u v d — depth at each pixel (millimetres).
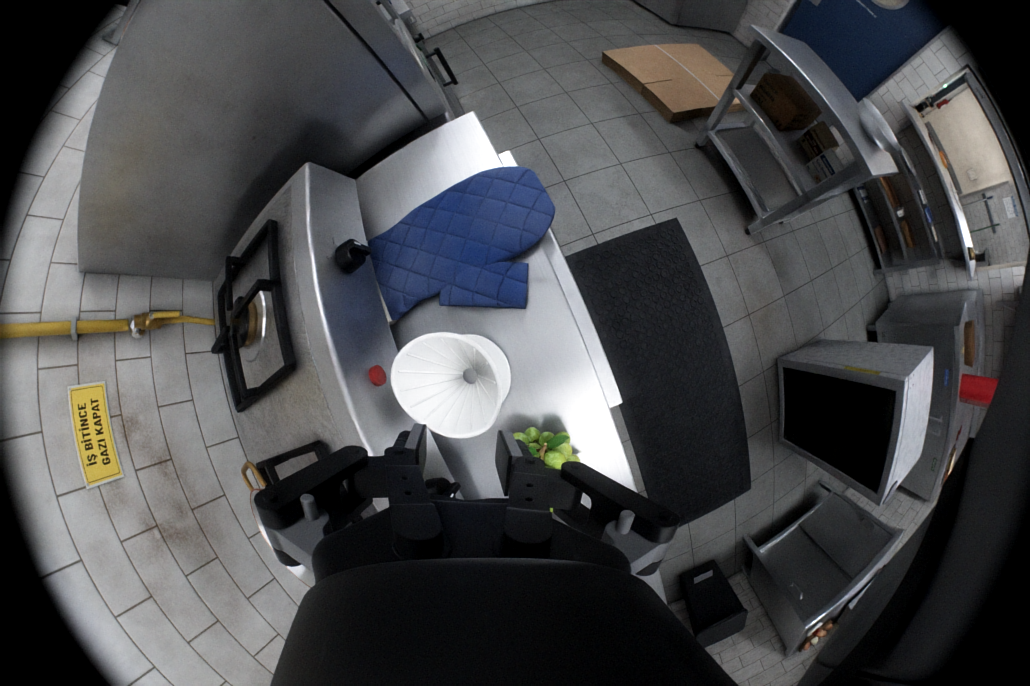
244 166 219
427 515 61
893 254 647
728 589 869
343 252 291
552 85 1176
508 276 344
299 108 203
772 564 798
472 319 381
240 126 149
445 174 376
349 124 296
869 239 841
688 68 929
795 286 1049
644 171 1152
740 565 1149
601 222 1203
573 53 1130
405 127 372
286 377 275
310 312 264
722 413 1155
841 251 940
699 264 1145
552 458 315
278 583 272
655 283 1179
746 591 941
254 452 307
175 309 255
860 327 937
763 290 1092
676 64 940
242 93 105
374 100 276
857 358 576
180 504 155
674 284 1166
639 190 1164
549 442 320
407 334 396
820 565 525
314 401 268
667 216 1153
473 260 348
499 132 1241
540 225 337
